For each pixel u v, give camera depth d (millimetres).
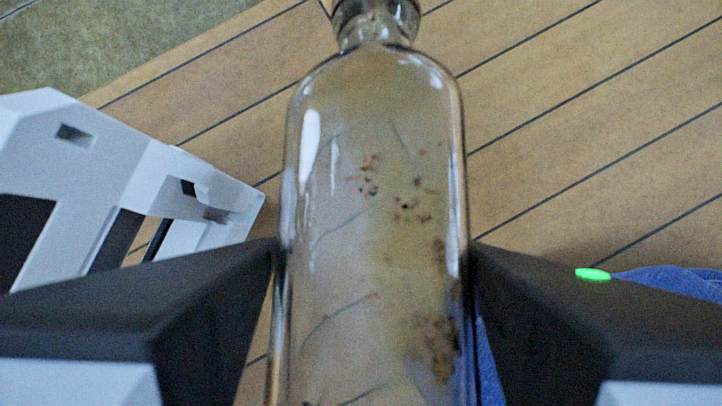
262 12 216
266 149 207
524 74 207
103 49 1184
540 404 56
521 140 203
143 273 62
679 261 194
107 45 1185
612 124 203
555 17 210
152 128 210
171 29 1185
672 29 208
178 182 132
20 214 86
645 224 197
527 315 59
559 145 202
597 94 205
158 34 1184
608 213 198
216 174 137
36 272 97
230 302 65
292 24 214
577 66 207
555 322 50
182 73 213
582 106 204
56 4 1205
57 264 103
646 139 201
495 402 150
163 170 122
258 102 210
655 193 198
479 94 207
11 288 93
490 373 155
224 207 157
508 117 205
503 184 201
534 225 198
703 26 207
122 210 125
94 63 1180
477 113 206
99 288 54
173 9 1192
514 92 206
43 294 51
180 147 208
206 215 165
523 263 75
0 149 76
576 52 208
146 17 1192
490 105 206
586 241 197
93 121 94
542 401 53
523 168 202
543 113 205
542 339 56
